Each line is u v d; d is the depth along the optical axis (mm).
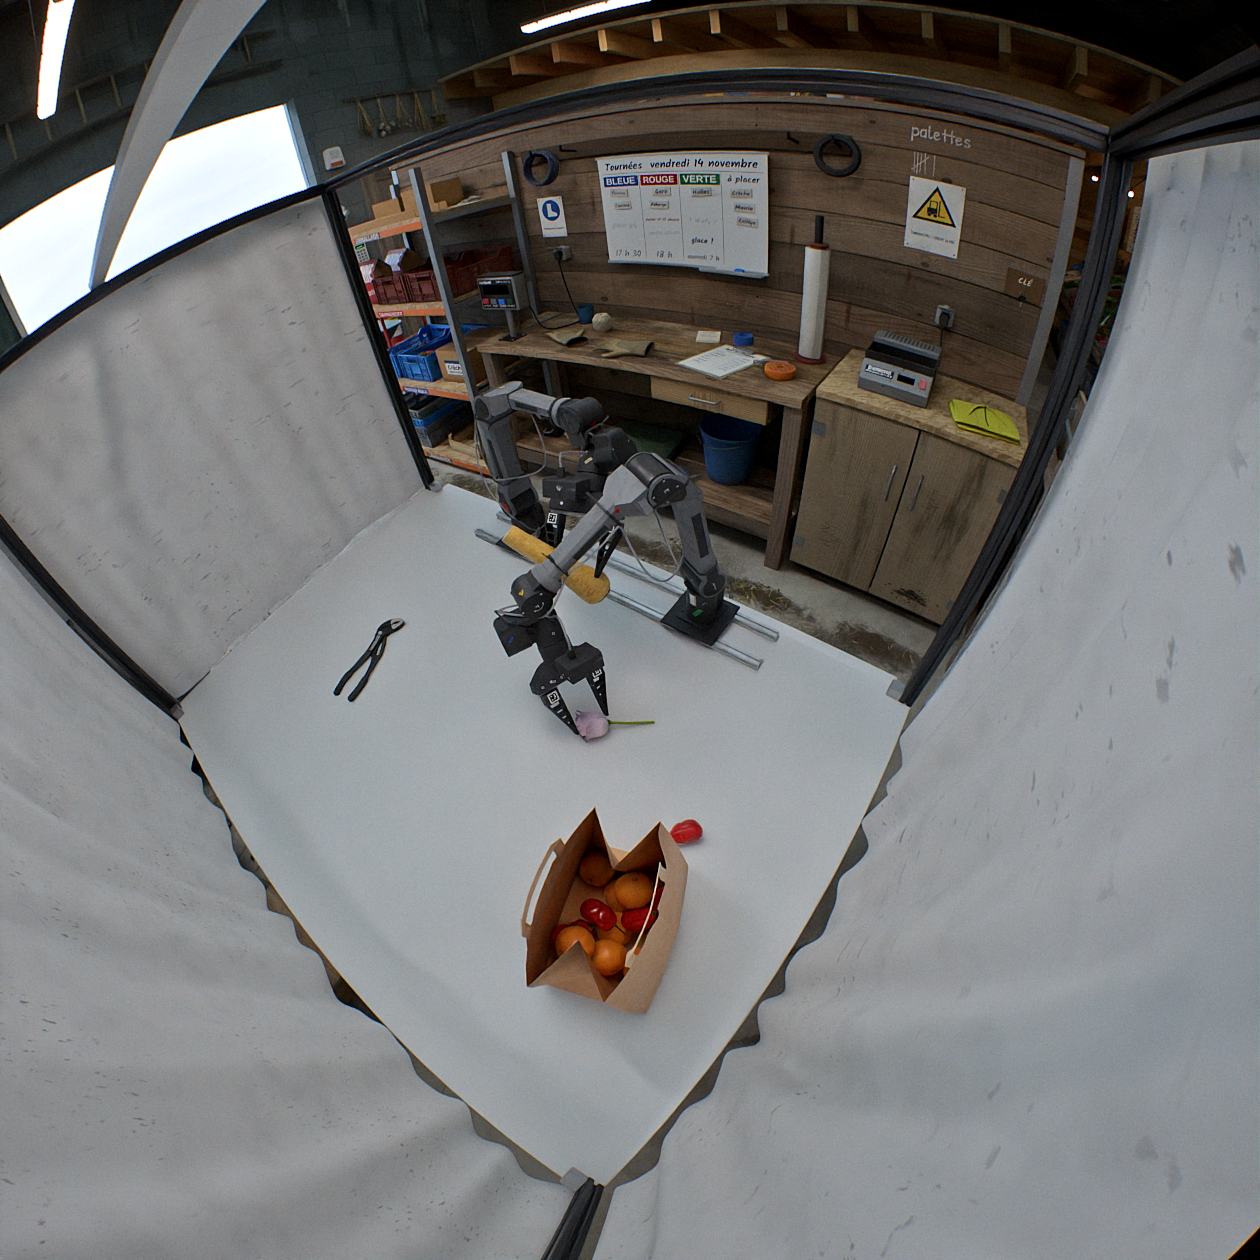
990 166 881
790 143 1215
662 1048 621
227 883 718
